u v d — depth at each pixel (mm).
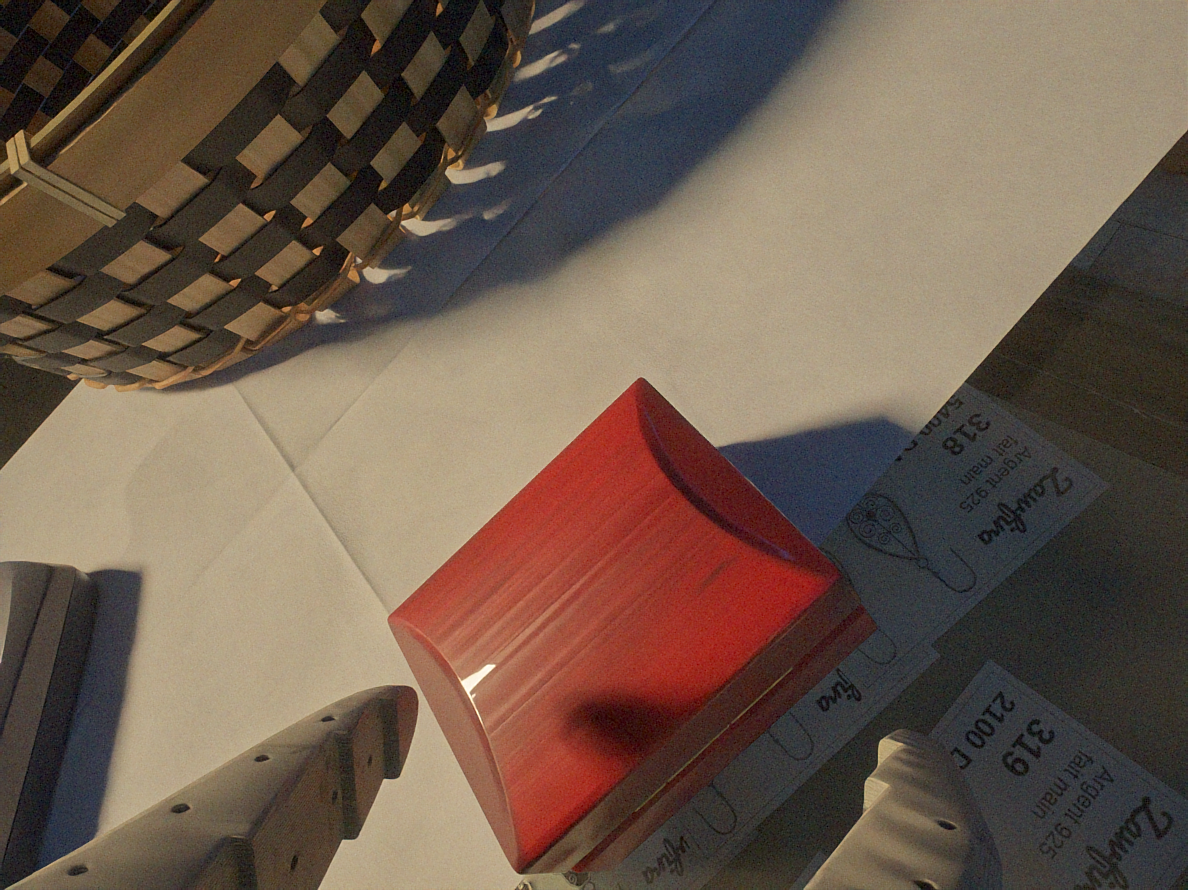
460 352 213
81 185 172
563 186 222
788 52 204
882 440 152
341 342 238
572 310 201
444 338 219
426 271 234
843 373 161
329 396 230
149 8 369
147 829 74
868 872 69
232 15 165
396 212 231
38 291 199
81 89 361
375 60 199
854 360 161
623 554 123
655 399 137
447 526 191
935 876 68
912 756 88
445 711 130
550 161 229
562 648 122
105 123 164
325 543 207
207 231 198
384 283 240
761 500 121
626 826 130
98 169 171
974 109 172
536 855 115
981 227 160
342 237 224
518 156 236
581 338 196
